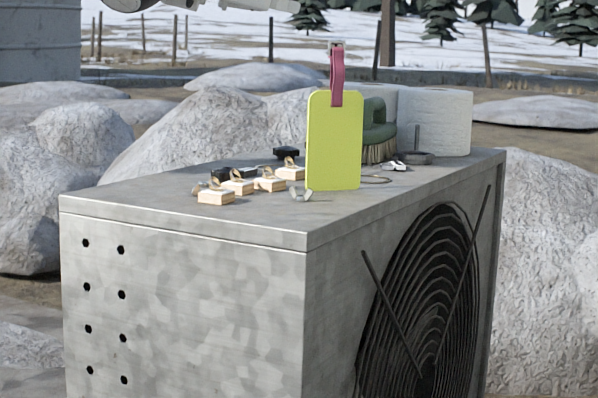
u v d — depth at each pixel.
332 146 0.984
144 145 2.995
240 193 0.944
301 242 0.787
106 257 0.904
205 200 0.897
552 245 2.339
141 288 0.887
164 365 0.890
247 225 0.812
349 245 0.895
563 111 9.872
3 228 3.132
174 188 0.977
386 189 1.014
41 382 2.186
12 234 3.101
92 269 0.916
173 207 0.872
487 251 1.429
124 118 8.466
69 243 0.927
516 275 2.302
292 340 0.809
